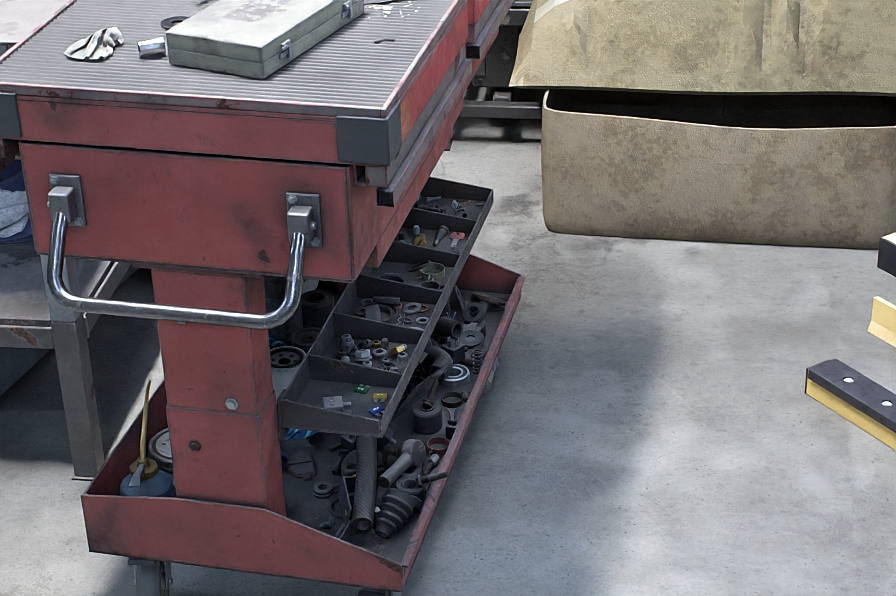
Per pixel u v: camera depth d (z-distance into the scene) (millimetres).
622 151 3370
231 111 2000
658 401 2946
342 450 2557
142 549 2368
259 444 2245
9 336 2668
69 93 2037
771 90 3390
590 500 2703
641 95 3721
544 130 3398
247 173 2038
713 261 3379
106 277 2792
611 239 3470
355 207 2049
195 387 2227
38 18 2509
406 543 2386
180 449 2279
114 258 2139
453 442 2531
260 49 2029
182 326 2186
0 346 2680
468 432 2877
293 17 2109
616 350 3095
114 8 2282
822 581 2515
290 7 2140
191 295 2160
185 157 2047
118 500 2335
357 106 1963
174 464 2293
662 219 3426
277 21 2098
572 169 3409
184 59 2085
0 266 2808
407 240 2768
